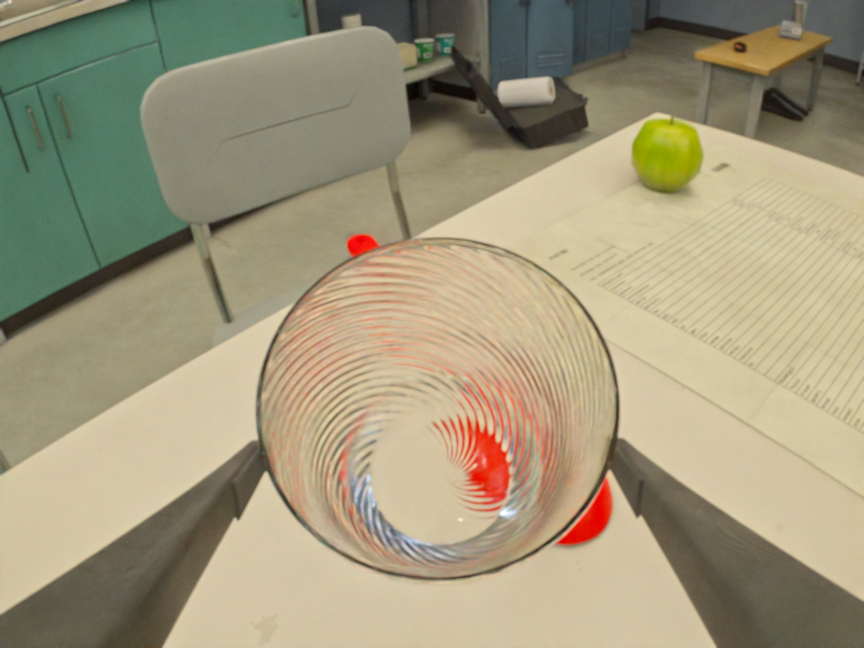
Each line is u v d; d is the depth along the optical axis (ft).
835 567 0.811
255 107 2.688
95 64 5.045
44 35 4.564
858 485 0.923
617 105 9.987
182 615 0.833
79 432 1.151
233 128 2.676
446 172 7.941
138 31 5.210
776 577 0.260
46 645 0.208
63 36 4.699
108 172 5.623
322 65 2.773
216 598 0.858
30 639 0.209
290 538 0.944
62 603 0.239
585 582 0.852
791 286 1.407
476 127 9.297
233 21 5.881
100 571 0.271
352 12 9.006
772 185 1.874
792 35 8.513
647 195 1.830
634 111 9.714
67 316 5.829
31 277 5.429
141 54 5.337
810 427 1.042
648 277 1.469
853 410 1.063
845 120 9.575
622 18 11.915
